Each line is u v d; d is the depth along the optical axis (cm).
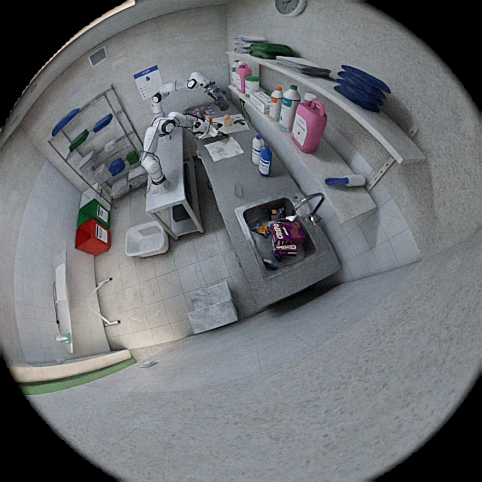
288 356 38.0
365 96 27.4
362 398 11.2
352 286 84.6
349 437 5.9
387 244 62.5
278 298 96.3
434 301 17.3
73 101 63.1
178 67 107.6
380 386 11.1
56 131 64.0
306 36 33.4
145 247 202.9
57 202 126.2
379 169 52.7
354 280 97.6
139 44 53.2
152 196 137.1
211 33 74.2
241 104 159.2
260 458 7.1
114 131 143.4
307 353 34.8
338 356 25.9
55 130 62.7
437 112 12.8
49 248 104.5
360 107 32.3
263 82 96.5
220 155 133.9
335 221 100.6
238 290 185.8
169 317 174.5
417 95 16.1
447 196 24.4
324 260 103.4
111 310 173.2
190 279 189.9
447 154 18.0
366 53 19.9
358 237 83.3
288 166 131.8
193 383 36.2
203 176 239.5
